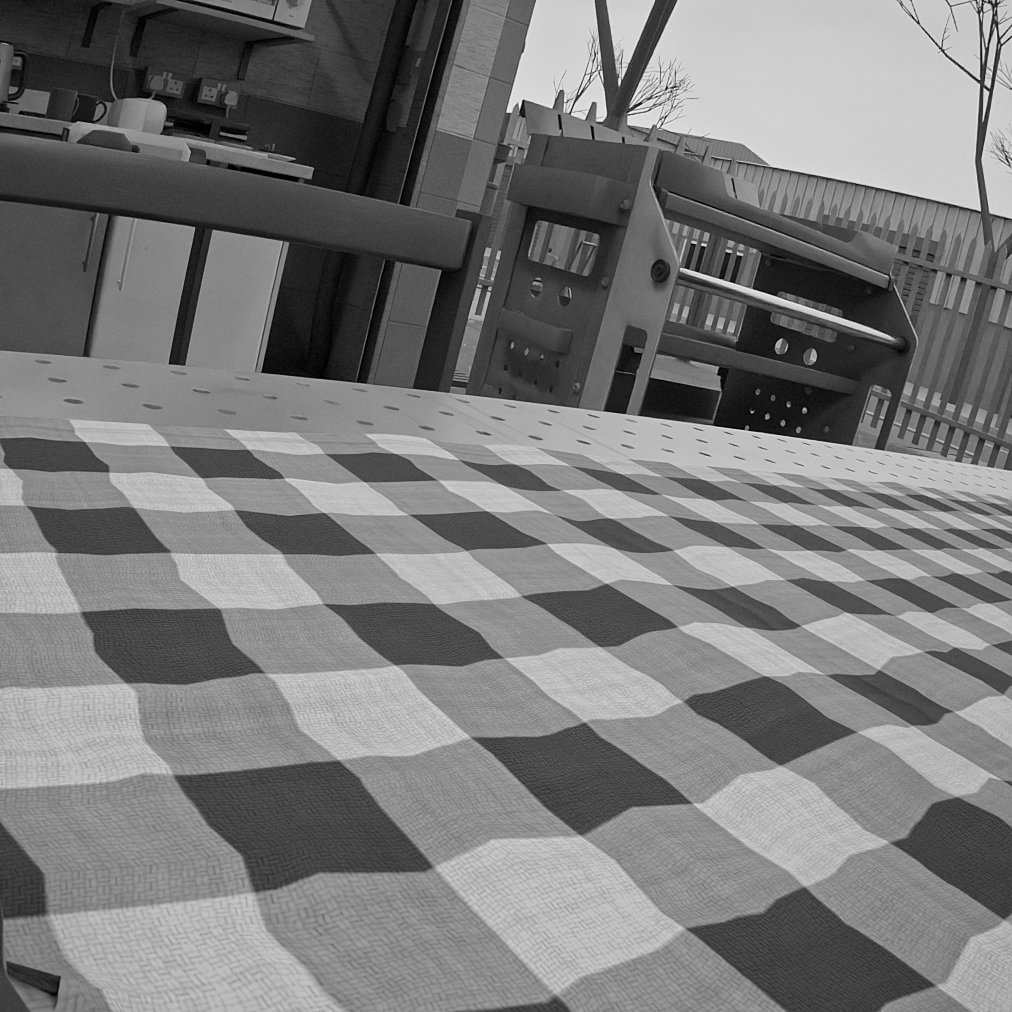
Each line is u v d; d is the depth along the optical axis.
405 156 3.140
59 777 0.111
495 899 0.113
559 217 1.619
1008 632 0.283
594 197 1.460
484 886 0.114
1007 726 0.200
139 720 0.129
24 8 2.648
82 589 0.162
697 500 0.345
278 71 3.234
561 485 0.312
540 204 1.567
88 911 0.090
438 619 0.190
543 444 0.377
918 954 0.116
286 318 3.639
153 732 0.128
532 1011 0.095
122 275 2.608
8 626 0.142
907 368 1.767
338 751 0.136
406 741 0.144
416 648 0.175
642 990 0.102
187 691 0.140
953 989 0.109
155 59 2.972
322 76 3.333
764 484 0.408
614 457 0.387
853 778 0.158
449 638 0.183
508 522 0.255
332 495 0.248
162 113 2.749
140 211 0.392
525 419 0.417
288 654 0.160
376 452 0.294
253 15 2.748
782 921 0.119
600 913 0.114
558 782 0.142
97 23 2.807
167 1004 0.082
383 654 0.170
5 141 0.347
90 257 2.583
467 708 0.158
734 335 9.628
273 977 0.090
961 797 0.156
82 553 0.176
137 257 2.653
